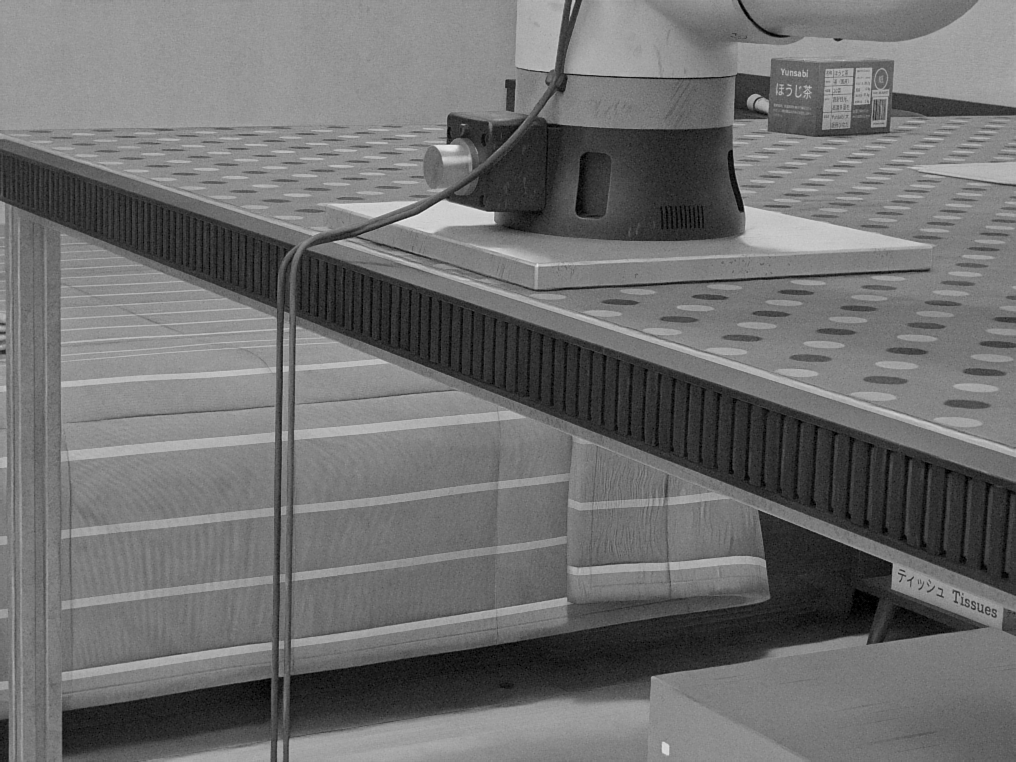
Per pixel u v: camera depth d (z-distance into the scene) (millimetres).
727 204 1459
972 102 3740
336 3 4650
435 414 3146
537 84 1447
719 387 1093
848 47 4029
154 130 2184
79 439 2903
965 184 1955
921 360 1154
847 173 2011
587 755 2441
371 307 1413
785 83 2362
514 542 3238
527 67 1454
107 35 4427
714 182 1452
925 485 973
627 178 1428
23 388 2145
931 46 3849
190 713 3231
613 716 2562
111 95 4452
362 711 3262
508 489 3217
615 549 3261
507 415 3199
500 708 3294
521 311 1276
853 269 1426
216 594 3023
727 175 1466
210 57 4538
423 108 4788
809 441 1037
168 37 4488
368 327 1415
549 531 3266
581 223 1430
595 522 3245
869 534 1002
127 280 3777
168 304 3565
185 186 1761
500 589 3240
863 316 1278
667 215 1429
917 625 3751
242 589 3039
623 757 2438
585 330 1224
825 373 1112
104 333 3299
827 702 1828
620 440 1171
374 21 4698
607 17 1413
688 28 1413
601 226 1427
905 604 3443
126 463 2928
